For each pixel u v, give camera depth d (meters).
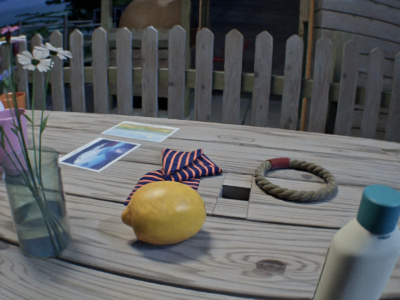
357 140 0.778
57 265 0.346
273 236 0.417
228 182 0.557
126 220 0.382
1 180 0.536
